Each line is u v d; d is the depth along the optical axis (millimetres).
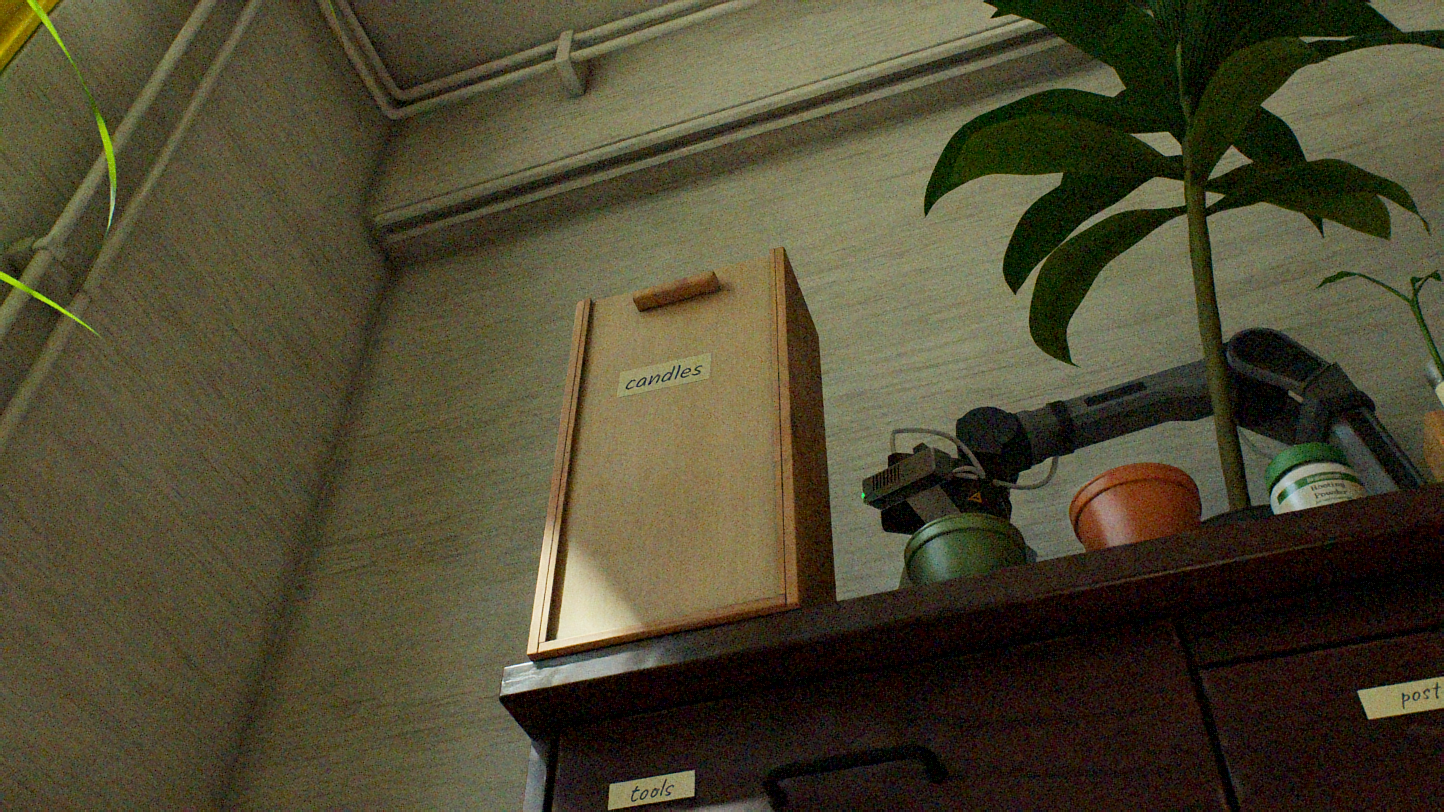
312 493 1809
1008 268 1338
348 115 2182
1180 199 1649
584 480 1035
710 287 1147
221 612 1559
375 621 1615
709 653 870
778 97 1964
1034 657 828
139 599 1430
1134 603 814
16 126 1418
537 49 2214
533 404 1815
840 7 2087
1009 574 831
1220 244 1568
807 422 1061
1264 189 1245
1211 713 762
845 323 1705
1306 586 799
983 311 1629
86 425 1414
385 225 2161
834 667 870
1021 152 1279
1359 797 699
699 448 1015
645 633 897
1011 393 1514
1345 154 1603
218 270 1718
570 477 1043
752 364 1064
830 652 858
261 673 1606
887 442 1528
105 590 1383
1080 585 807
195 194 1709
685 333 1124
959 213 1785
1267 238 1547
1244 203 1261
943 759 800
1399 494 775
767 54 2062
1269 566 786
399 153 2270
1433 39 1221
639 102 2097
